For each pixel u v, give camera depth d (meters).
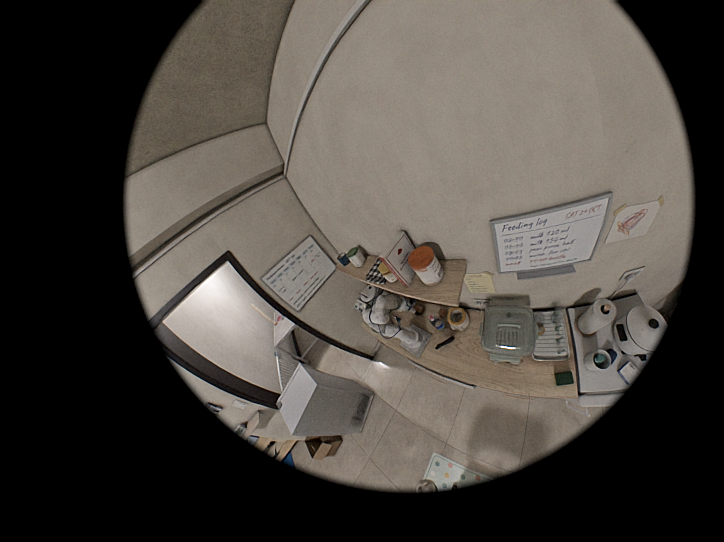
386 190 0.496
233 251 0.524
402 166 0.413
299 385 0.389
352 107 0.369
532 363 0.260
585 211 0.196
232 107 0.364
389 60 0.249
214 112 0.271
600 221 0.173
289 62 0.342
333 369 0.999
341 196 0.667
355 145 0.449
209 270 0.324
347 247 1.061
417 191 0.437
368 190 0.542
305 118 0.492
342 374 0.927
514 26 0.105
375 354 1.166
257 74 0.345
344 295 1.218
